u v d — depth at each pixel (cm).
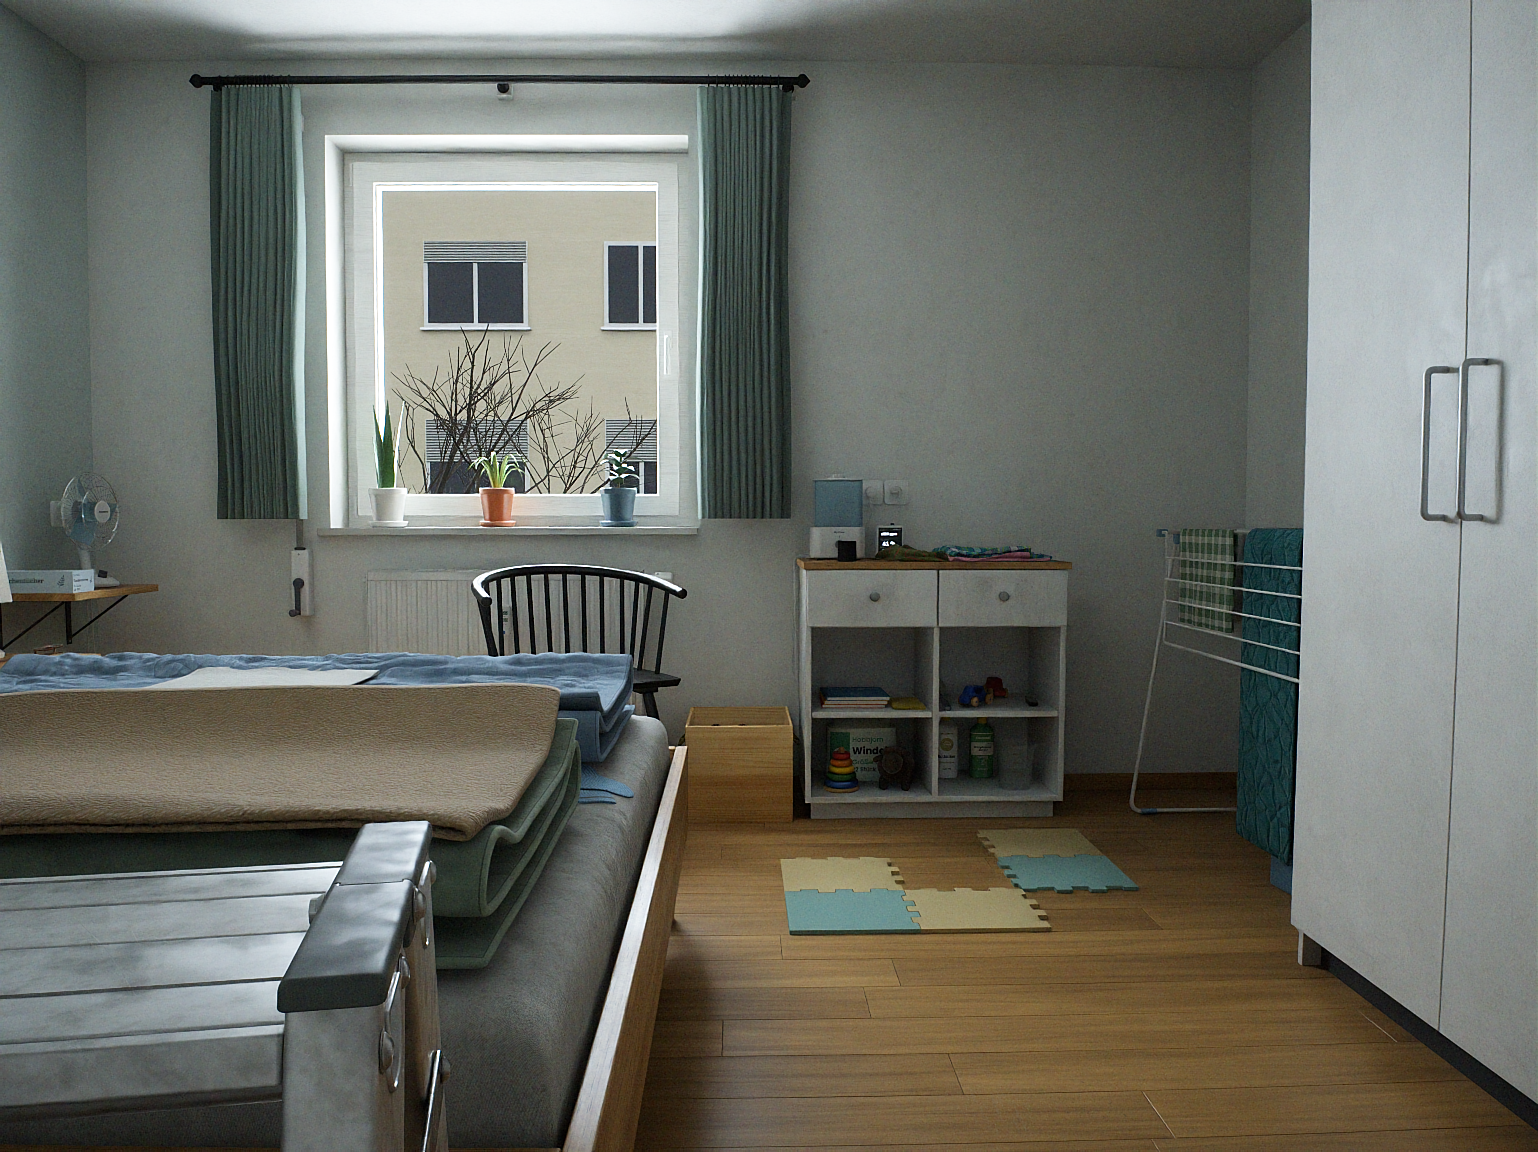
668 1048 191.3
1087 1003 208.9
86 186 357.2
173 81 356.2
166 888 49.9
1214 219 367.0
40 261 333.5
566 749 152.5
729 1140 162.4
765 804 336.2
